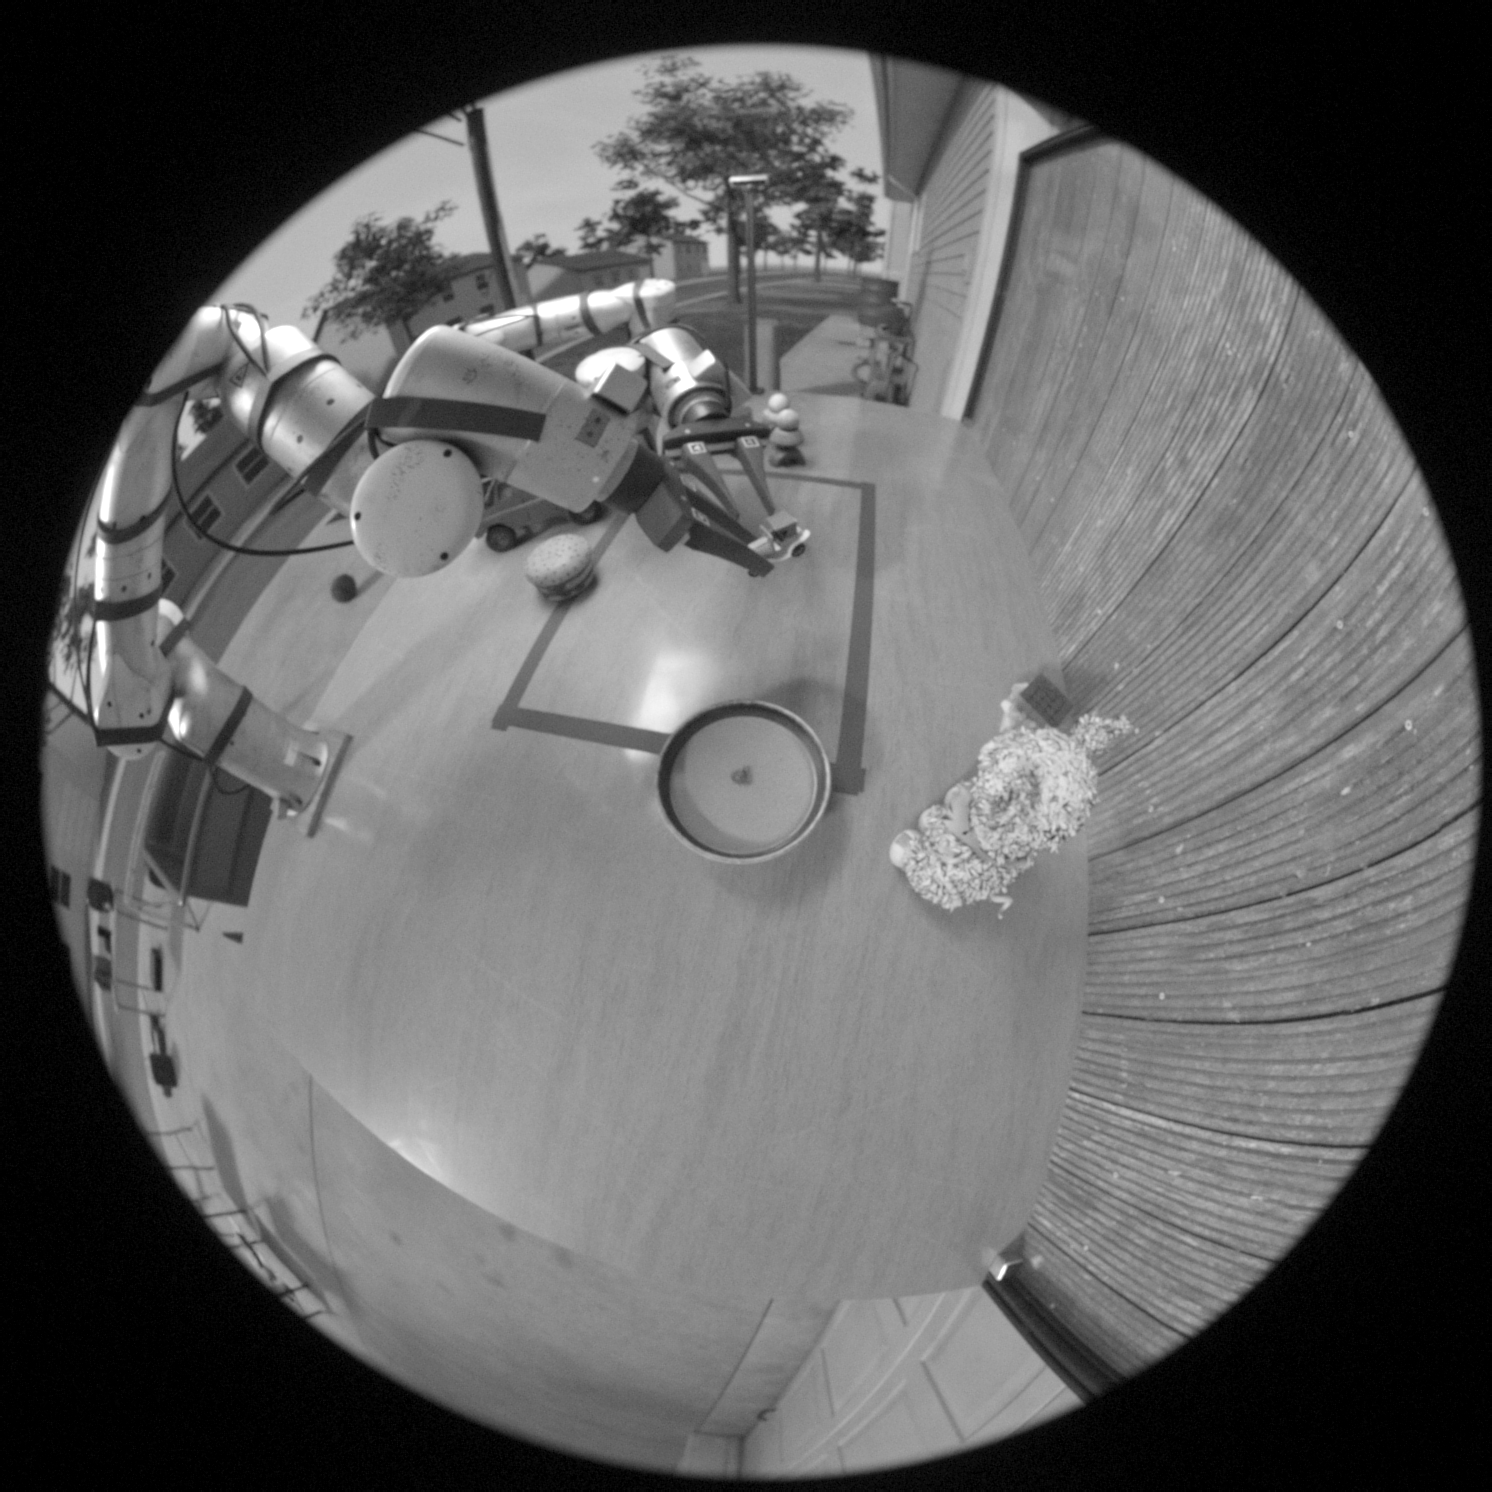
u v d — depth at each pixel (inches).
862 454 30.63
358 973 13.58
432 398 5.87
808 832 14.63
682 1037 13.68
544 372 7.49
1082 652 18.56
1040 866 16.12
